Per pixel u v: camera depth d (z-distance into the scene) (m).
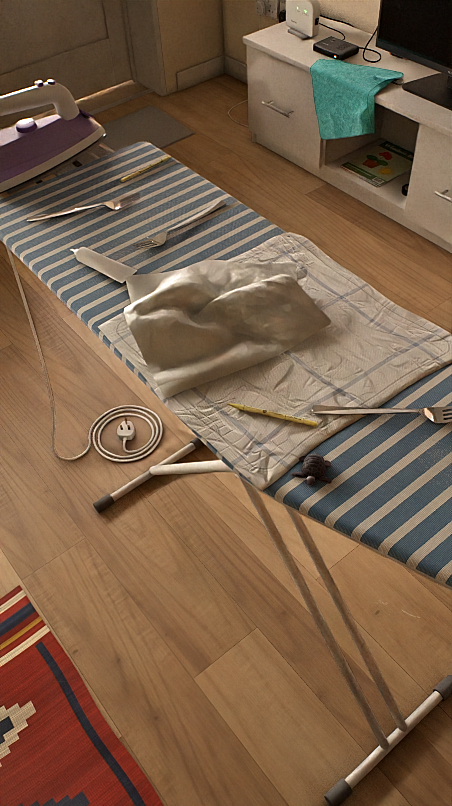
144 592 1.709
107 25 3.356
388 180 2.710
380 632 1.615
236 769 1.438
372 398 0.908
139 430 2.053
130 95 3.510
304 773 1.427
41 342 2.326
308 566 1.735
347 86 2.472
